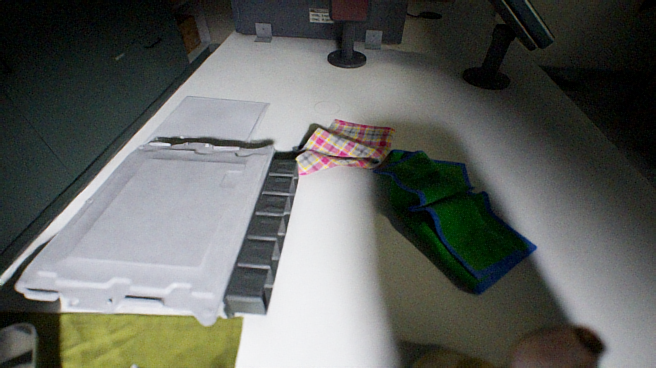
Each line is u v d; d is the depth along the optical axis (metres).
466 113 0.545
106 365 0.247
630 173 0.440
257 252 0.284
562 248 0.343
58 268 0.266
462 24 0.907
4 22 1.158
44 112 1.340
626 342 0.273
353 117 0.525
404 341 0.268
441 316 0.284
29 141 1.287
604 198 0.402
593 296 0.303
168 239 0.287
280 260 0.322
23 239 1.354
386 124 0.512
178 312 0.280
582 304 0.297
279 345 0.262
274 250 0.307
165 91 2.290
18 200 1.264
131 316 0.275
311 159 0.403
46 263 0.270
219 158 0.375
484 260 0.321
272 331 0.270
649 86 2.626
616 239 0.354
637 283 0.315
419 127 0.509
